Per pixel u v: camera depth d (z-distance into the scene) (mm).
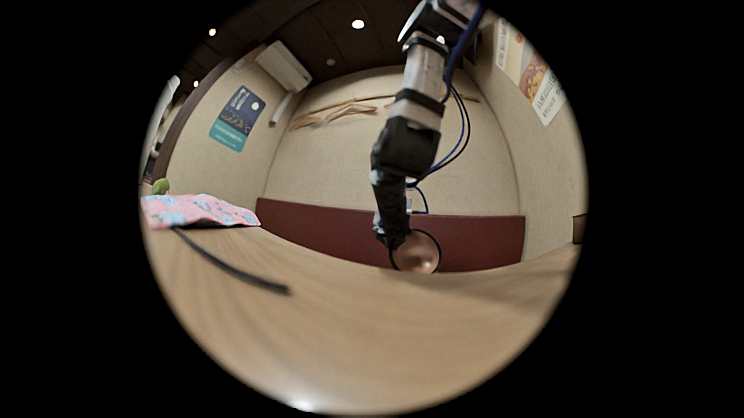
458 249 458
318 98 1233
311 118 1078
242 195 888
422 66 114
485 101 593
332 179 857
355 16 395
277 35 426
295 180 981
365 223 632
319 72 1205
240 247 107
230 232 138
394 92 867
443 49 91
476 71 505
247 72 544
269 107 998
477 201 536
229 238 113
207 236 74
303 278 98
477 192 545
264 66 671
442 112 140
